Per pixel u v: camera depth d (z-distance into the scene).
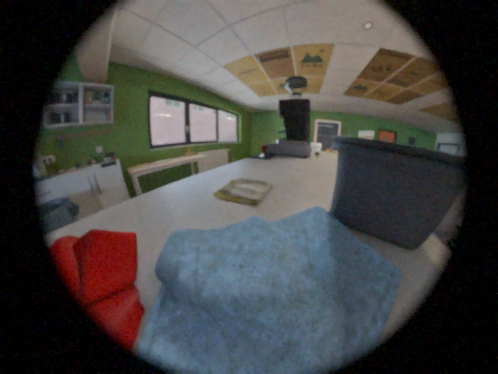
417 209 0.051
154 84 1.280
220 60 1.306
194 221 0.156
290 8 0.417
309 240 0.094
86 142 0.601
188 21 0.508
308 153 0.799
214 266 0.060
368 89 1.366
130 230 0.107
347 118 3.270
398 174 0.069
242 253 0.070
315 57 1.074
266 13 0.508
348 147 0.105
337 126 3.443
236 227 0.107
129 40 0.423
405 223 0.062
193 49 0.954
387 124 2.457
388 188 0.080
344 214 0.131
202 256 0.069
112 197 0.751
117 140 1.008
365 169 0.101
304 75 1.640
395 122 2.235
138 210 0.155
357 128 3.176
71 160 0.445
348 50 0.717
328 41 0.705
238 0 0.369
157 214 0.157
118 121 0.958
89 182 0.504
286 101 0.799
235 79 1.987
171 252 0.069
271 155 0.888
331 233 0.098
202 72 1.583
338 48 0.754
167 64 1.111
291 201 0.222
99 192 0.613
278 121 4.619
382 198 0.087
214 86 2.242
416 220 0.050
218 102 2.919
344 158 0.119
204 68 1.467
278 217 0.174
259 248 0.072
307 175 0.397
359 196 0.112
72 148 0.441
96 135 0.711
